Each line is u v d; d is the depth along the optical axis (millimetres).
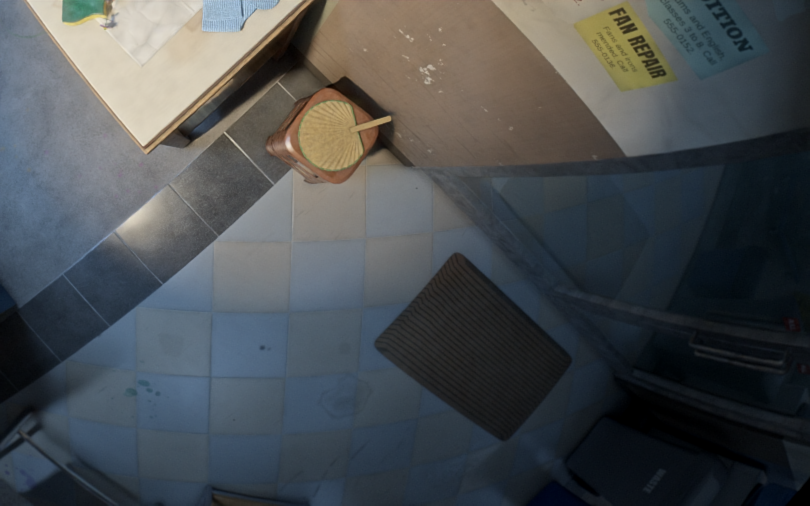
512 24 643
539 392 1204
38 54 1790
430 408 1245
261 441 1223
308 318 1429
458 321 1385
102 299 1447
